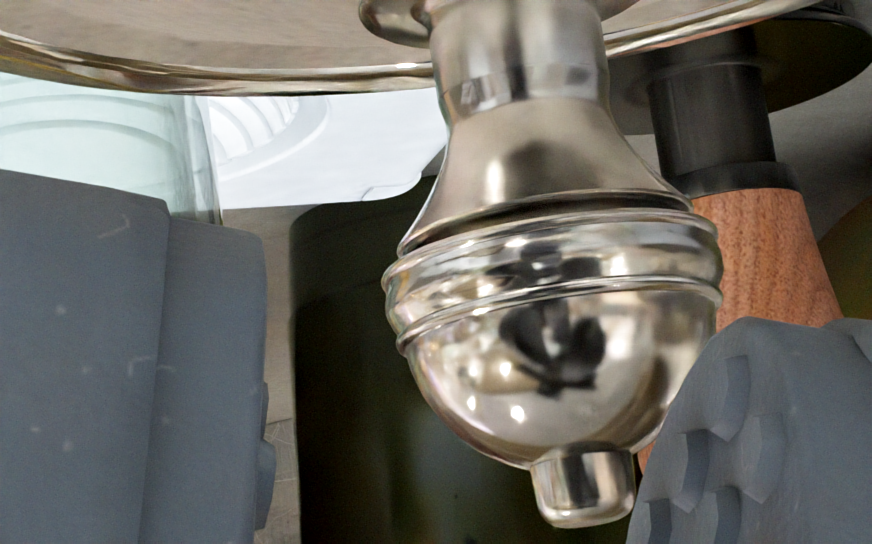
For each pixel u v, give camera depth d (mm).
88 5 128
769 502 75
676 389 108
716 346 83
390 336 490
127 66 141
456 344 107
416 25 119
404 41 121
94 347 67
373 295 494
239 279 72
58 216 71
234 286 72
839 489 72
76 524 63
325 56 145
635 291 106
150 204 73
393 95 359
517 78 111
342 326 497
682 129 418
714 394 80
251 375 69
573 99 112
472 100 112
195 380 68
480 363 107
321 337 501
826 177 551
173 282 71
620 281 105
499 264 105
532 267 105
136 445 66
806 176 547
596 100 113
